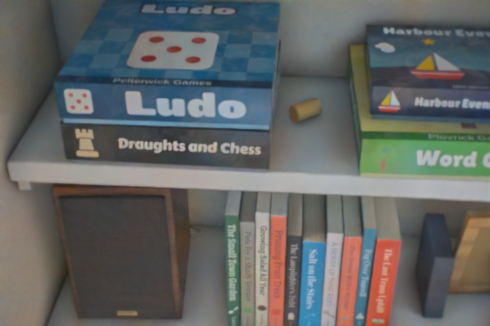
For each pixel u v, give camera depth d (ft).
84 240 3.406
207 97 2.834
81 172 3.119
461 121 2.949
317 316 3.601
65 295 3.908
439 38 3.256
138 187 3.260
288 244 3.332
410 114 2.946
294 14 3.562
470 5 3.452
